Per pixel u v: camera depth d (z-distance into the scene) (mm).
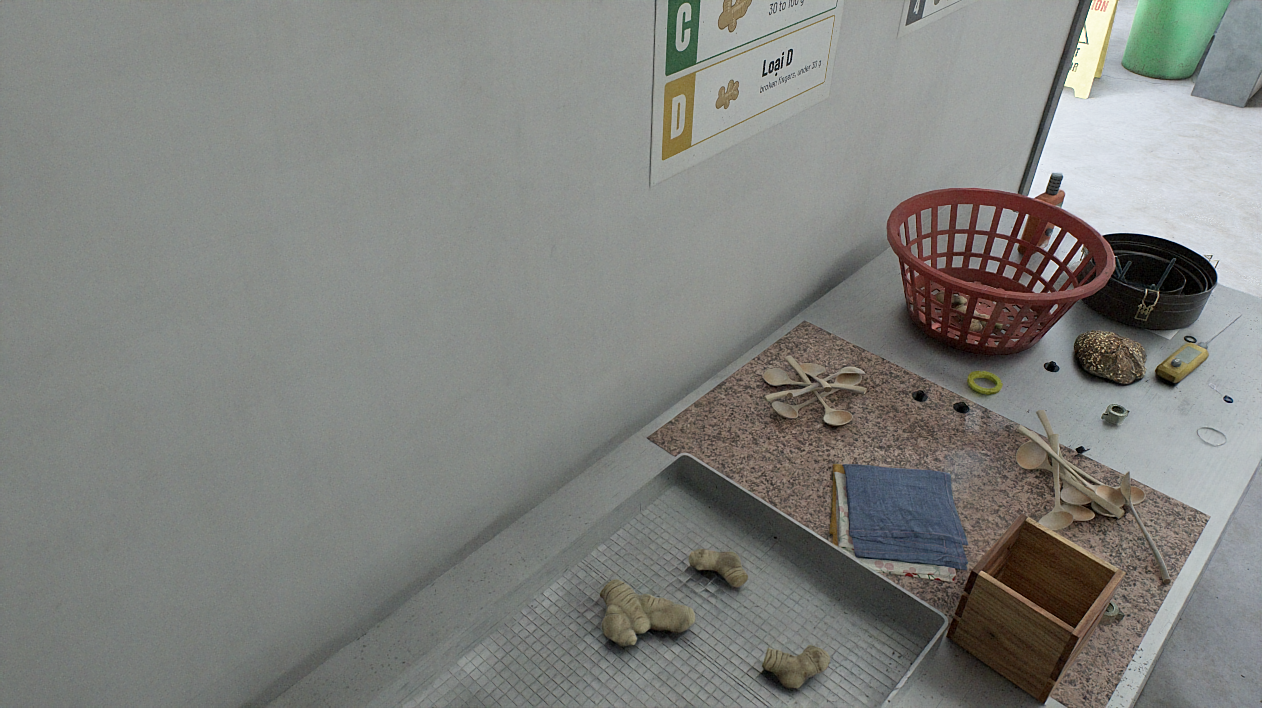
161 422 783
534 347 1126
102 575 806
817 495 1251
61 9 599
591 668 1029
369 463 996
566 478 1317
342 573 1041
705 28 1106
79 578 790
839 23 1337
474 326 1027
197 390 796
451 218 930
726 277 1415
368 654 1042
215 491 857
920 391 1420
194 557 873
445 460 1092
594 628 1075
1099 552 1183
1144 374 1465
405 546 1106
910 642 1070
